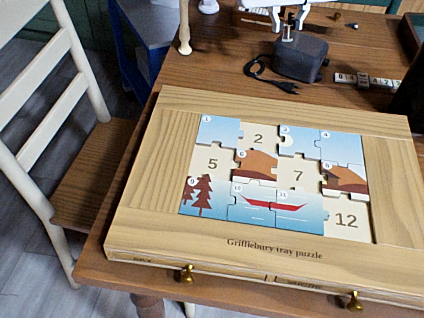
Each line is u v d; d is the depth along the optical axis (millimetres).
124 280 548
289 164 648
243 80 848
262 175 620
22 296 1257
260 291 548
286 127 693
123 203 573
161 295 555
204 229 552
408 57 932
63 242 1041
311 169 644
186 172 616
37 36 2096
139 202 575
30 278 1295
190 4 1038
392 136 692
